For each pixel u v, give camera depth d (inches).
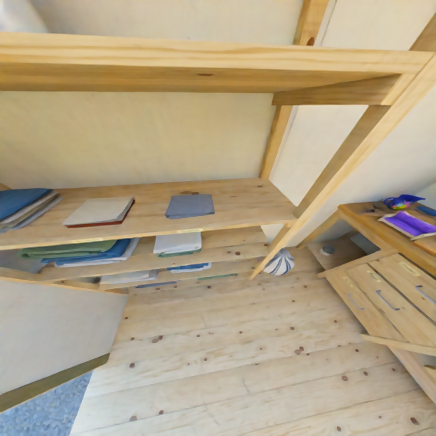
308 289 50.56
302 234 54.59
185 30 11.83
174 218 16.26
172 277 36.50
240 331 41.16
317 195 13.03
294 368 35.36
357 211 36.20
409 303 28.56
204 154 21.42
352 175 29.77
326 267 50.38
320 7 10.95
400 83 6.48
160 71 5.80
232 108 16.92
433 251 25.35
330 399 31.62
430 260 24.72
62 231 15.00
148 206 18.72
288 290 50.29
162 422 29.34
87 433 28.36
